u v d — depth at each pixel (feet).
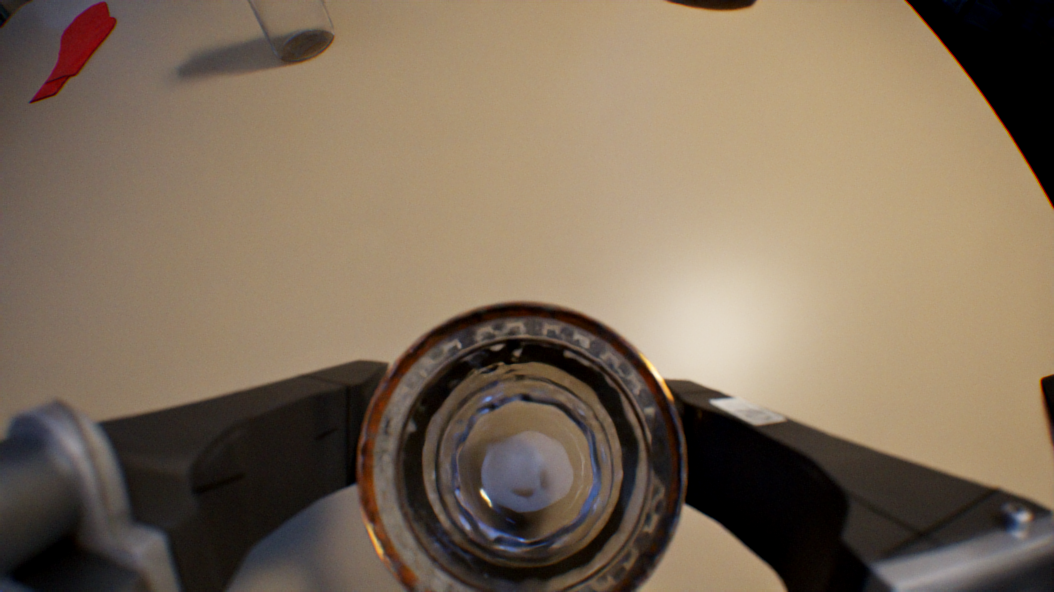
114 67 1.009
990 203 0.816
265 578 0.500
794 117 0.885
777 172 0.810
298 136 0.833
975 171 0.860
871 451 0.211
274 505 0.230
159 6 1.162
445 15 1.018
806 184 0.800
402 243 0.723
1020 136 4.295
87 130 0.884
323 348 0.643
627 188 0.779
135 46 1.051
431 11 1.028
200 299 0.674
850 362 0.644
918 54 1.080
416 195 0.765
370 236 0.728
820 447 0.221
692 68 0.940
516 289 0.690
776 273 0.711
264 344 0.643
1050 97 3.685
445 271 0.701
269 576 0.501
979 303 0.696
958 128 0.930
